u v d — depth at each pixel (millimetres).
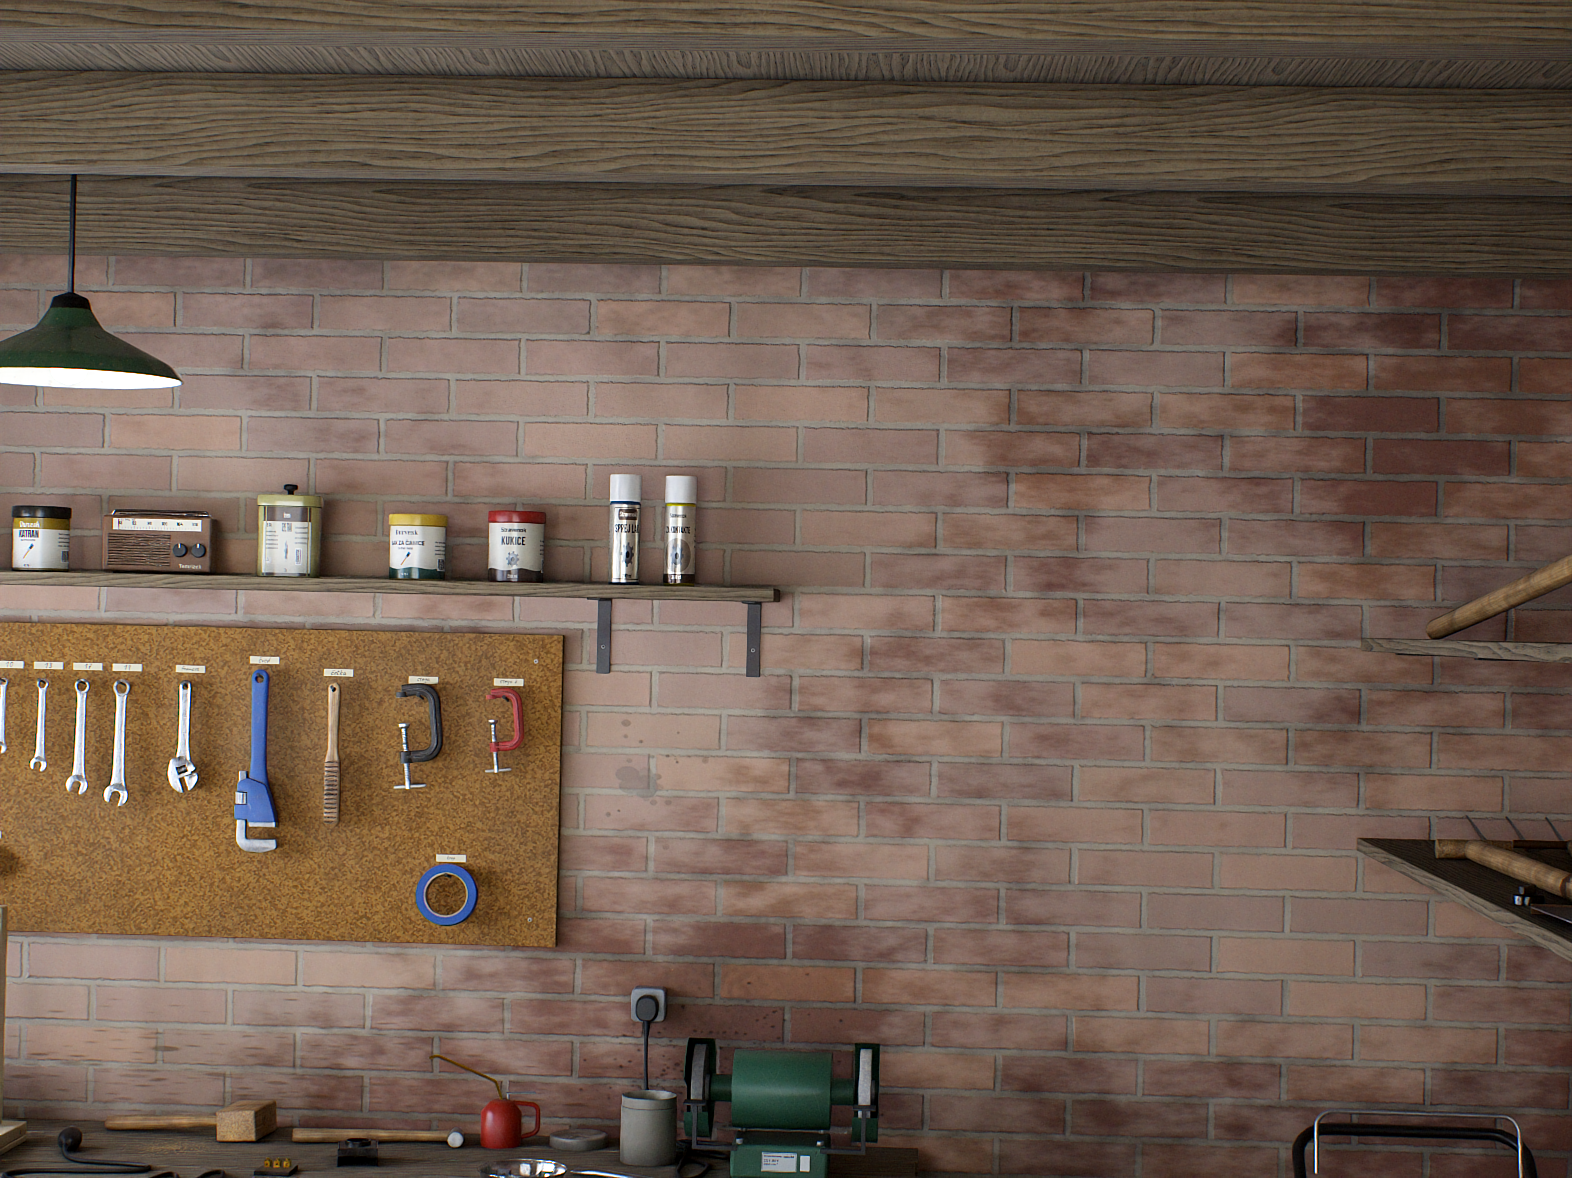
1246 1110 4872
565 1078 4938
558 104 3606
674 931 4930
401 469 4965
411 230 4473
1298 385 4880
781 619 4925
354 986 4960
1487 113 3541
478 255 4467
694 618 4934
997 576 4905
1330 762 4870
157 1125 4846
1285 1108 4869
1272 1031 4871
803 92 3589
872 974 4910
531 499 4952
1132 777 4889
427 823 4926
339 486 4971
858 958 4912
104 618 4992
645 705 4937
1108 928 4889
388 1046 4956
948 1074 4901
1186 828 4883
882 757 4913
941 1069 4902
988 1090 4897
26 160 3643
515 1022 4944
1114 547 4895
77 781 4961
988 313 4911
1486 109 3541
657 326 4942
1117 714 4891
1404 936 4861
